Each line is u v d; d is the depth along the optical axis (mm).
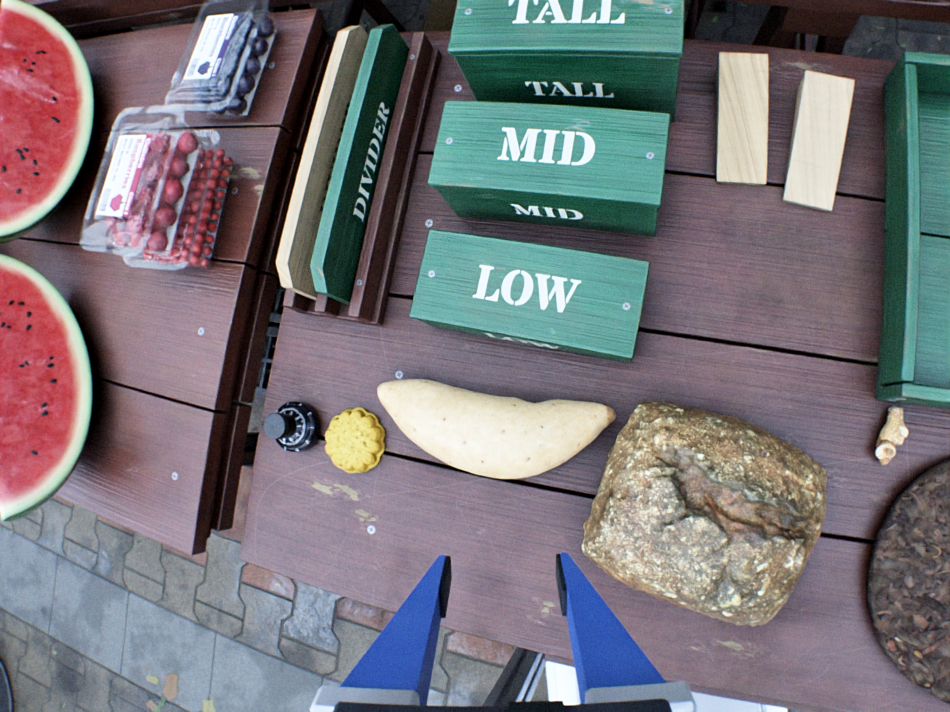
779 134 479
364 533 518
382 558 510
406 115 532
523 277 465
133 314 574
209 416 531
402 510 512
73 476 567
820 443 436
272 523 542
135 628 1482
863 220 451
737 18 1315
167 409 545
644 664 169
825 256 456
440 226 544
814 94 448
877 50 1219
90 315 592
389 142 525
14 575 1633
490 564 487
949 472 392
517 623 473
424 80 556
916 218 393
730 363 464
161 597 1473
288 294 527
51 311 553
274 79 573
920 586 381
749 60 463
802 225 464
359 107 485
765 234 471
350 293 521
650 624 447
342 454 520
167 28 634
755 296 466
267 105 569
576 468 482
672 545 377
